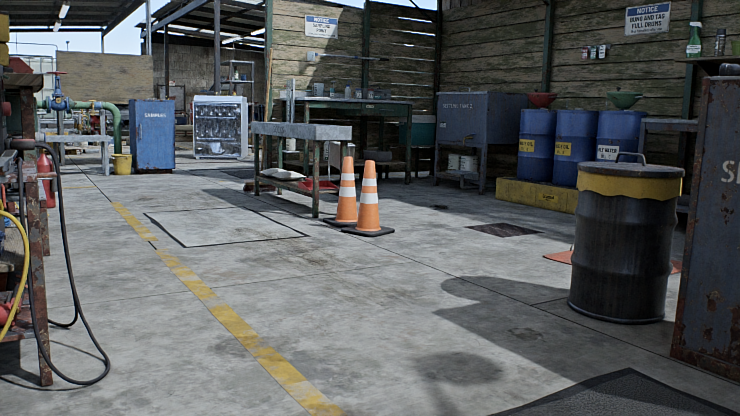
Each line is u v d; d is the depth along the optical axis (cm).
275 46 603.4
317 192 415.8
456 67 687.7
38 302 149.9
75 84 727.6
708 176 172.1
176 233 353.2
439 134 617.3
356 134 670.5
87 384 153.9
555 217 450.5
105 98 749.0
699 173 174.1
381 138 675.4
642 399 156.6
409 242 347.3
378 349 187.7
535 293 252.3
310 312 220.8
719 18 423.6
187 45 1616.0
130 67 759.0
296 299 235.7
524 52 594.5
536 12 577.0
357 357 181.0
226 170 734.1
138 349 181.1
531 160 520.1
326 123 648.4
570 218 447.8
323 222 403.0
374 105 597.9
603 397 157.6
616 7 498.8
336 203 489.4
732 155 165.5
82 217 395.9
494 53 631.8
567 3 543.5
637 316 215.1
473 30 660.4
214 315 213.8
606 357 185.0
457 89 688.7
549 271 289.5
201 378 163.1
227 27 1447.8
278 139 521.9
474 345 193.0
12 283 212.0
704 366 176.1
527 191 507.1
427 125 659.0
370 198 366.2
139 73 766.1
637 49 484.7
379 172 681.4
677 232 402.1
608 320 217.4
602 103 518.7
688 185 454.4
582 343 196.5
